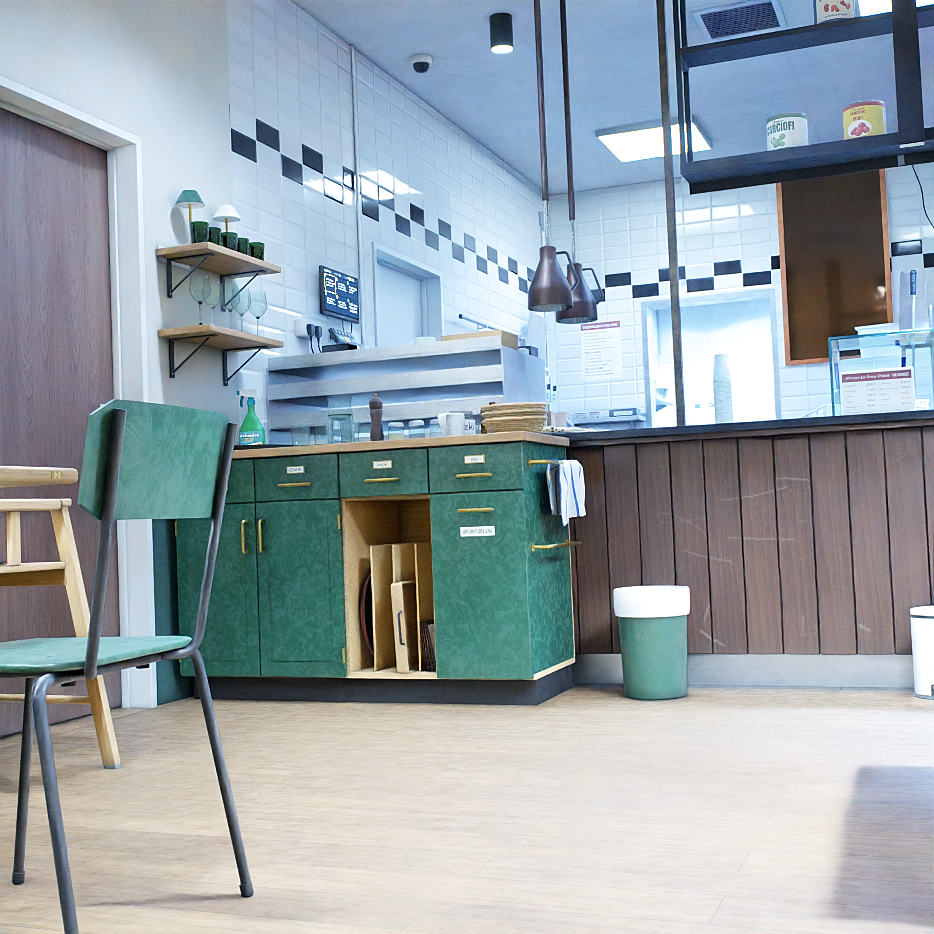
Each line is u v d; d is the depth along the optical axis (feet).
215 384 15.794
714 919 6.103
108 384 14.322
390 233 21.144
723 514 14.105
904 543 13.389
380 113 21.027
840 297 27.444
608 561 14.620
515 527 13.059
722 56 16.082
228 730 12.357
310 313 18.290
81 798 9.472
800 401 27.723
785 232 27.924
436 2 18.503
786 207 27.932
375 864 7.324
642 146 25.754
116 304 14.408
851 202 27.416
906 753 9.902
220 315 15.992
